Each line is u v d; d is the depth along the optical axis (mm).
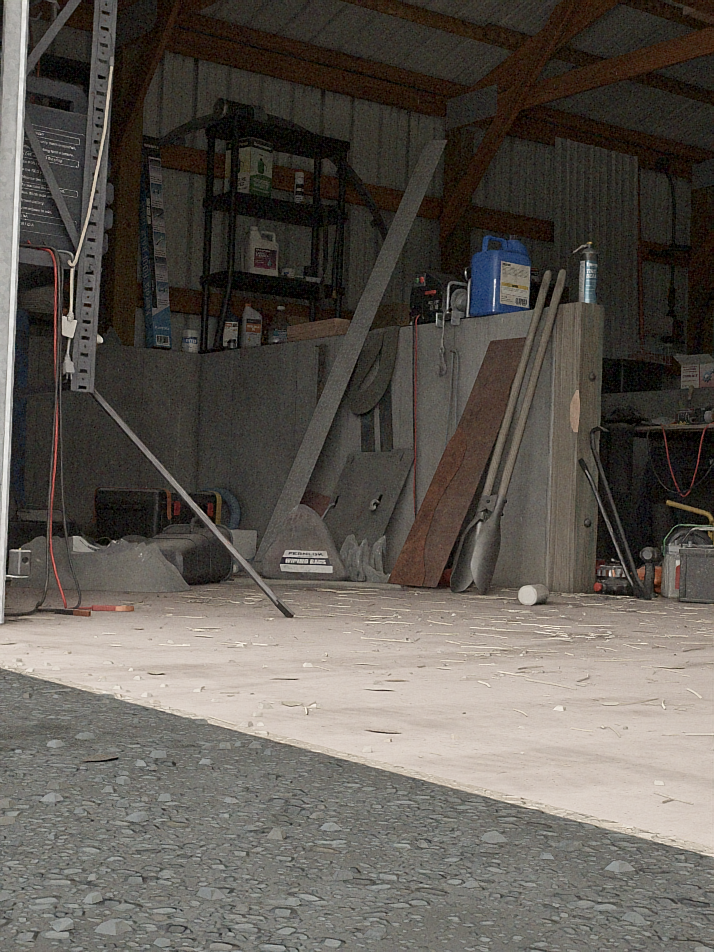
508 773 1601
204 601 4428
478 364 6233
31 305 7629
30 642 2919
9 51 3348
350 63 9013
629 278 10650
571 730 1950
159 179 8236
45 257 3880
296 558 6028
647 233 10873
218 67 8665
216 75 8657
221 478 7898
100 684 2271
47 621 3459
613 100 10090
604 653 3131
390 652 2979
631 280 10662
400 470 6506
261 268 8430
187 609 4046
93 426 7746
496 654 3018
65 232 3976
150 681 2333
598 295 10453
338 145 8704
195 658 2720
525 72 8977
